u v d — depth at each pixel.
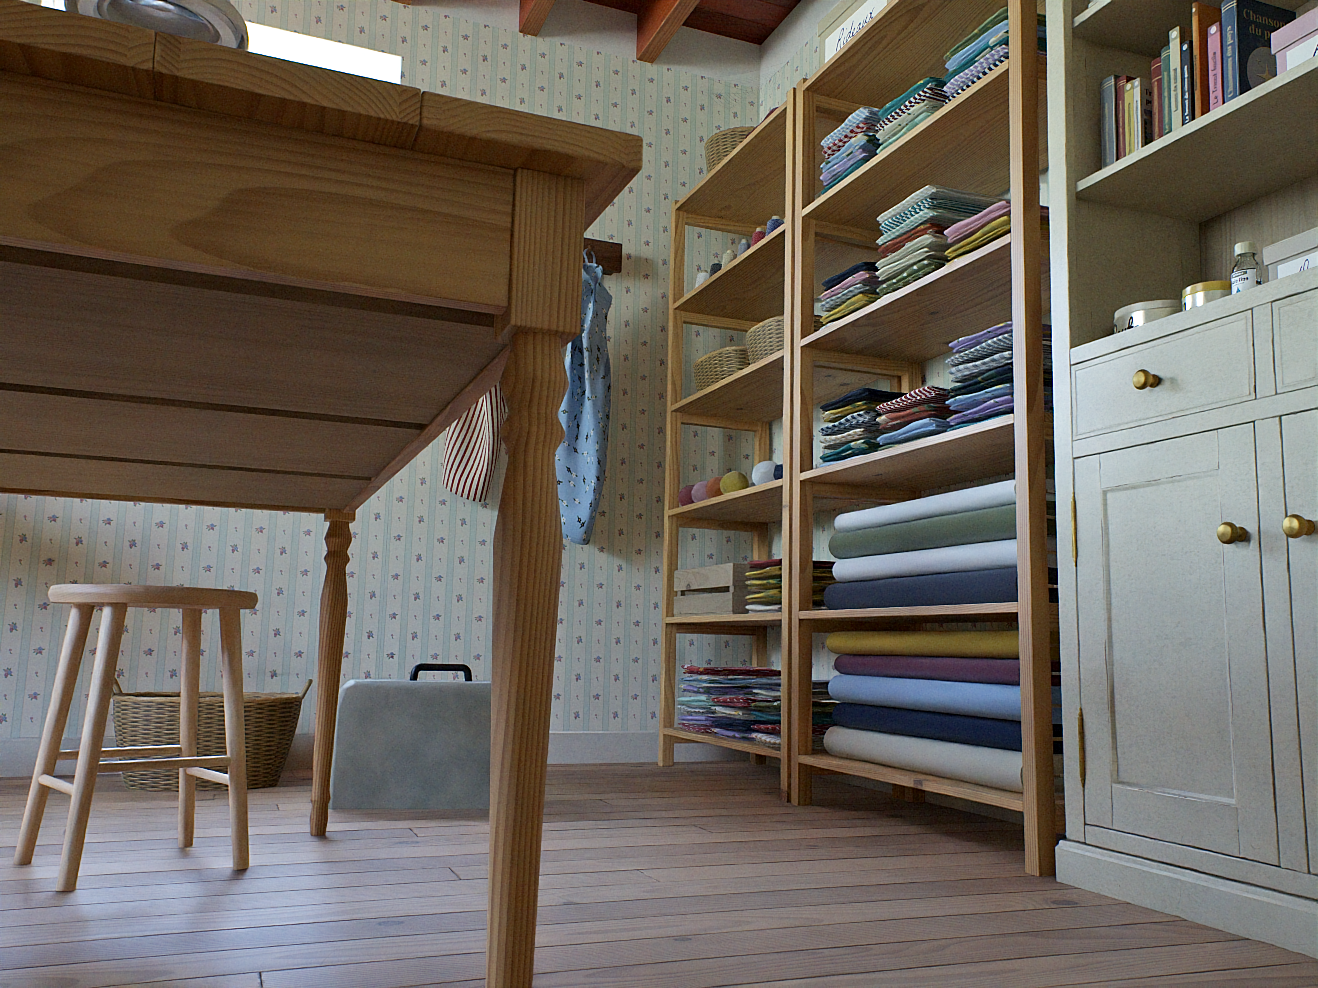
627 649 3.641
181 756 1.991
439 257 0.820
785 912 1.586
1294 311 1.544
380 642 3.349
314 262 0.785
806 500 2.786
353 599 3.335
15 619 3.004
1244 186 1.966
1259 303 1.596
